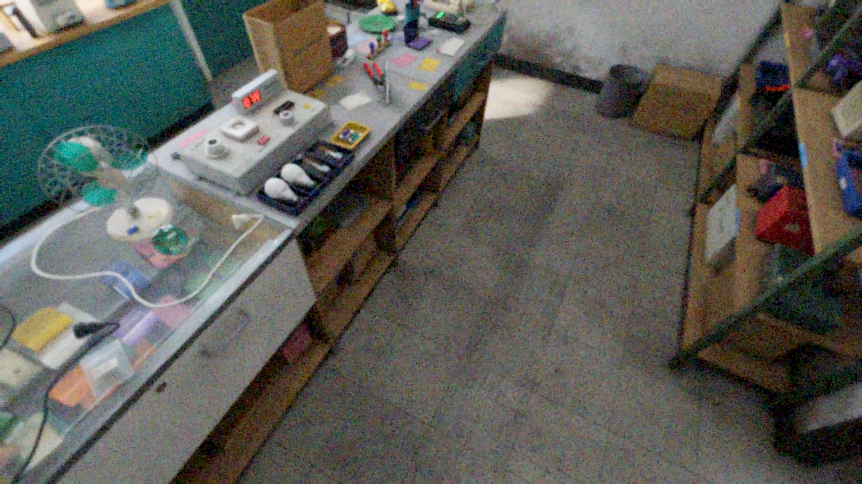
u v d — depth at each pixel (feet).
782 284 4.148
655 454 5.147
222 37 10.147
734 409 5.555
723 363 5.555
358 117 4.543
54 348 3.132
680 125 9.277
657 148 9.238
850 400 4.545
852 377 4.529
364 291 6.028
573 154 8.976
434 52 5.599
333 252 4.933
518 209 7.811
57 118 6.769
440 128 6.342
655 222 7.743
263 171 3.767
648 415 5.446
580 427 5.306
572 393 5.583
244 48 10.848
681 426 5.378
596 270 6.951
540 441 5.176
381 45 5.550
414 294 6.484
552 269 6.923
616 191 8.258
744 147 6.589
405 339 5.982
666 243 7.414
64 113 6.828
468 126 8.221
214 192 3.699
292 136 3.949
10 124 6.277
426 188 7.512
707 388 5.721
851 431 4.423
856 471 5.152
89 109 7.128
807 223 5.000
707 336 5.161
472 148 8.963
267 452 4.966
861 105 4.818
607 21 9.380
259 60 4.484
